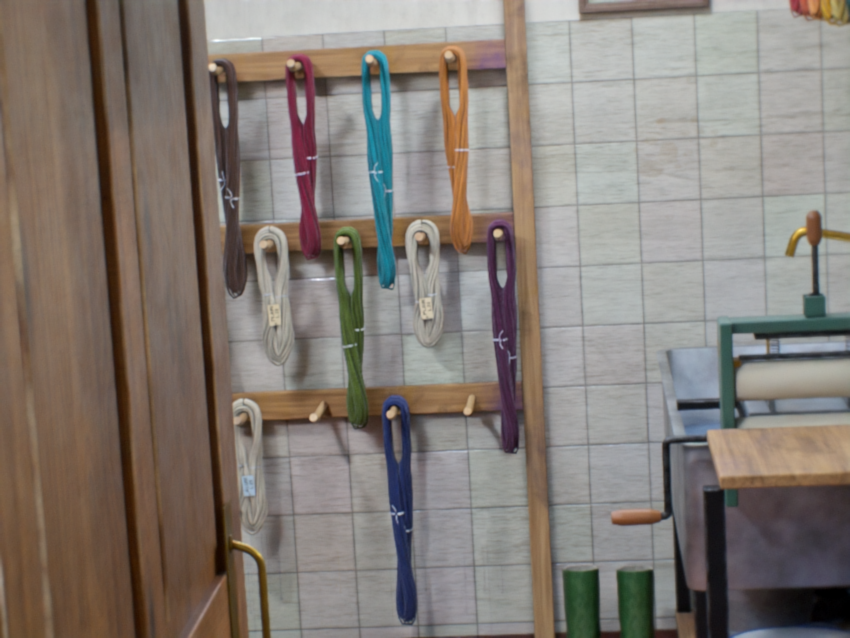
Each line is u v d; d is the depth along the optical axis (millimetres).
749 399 4105
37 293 1761
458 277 5335
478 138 5278
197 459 2434
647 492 5387
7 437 1633
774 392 4087
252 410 5267
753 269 5282
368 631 5493
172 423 2299
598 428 5370
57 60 1863
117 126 2073
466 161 5144
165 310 2288
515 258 5318
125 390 2072
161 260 2278
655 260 5295
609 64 5228
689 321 5313
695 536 4260
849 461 3739
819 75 5198
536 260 5270
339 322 5373
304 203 5181
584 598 5091
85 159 1951
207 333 2535
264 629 2593
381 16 5247
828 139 5220
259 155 5321
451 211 5310
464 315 5349
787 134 5225
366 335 5374
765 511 4240
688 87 5224
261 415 5381
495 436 5391
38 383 1751
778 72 5203
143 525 2111
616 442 5373
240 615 2646
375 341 5374
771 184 5246
